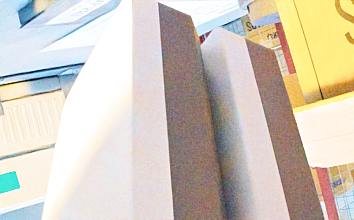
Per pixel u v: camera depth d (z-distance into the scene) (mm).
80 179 55
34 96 801
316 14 350
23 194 761
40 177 781
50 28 570
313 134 280
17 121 776
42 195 778
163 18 60
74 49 710
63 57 740
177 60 56
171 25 60
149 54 54
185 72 55
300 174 52
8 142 763
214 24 808
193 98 53
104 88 58
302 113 244
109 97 55
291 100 442
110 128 52
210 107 61
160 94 51
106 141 51
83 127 61
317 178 1870
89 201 50
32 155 781
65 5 448
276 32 1934
